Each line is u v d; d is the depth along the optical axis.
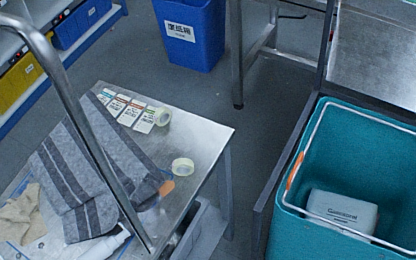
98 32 2.583
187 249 1.339
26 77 2.154
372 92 1.243
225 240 1.645
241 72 1.904
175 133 1.071
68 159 1.038
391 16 1.248
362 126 1.339
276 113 2.062
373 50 1.261
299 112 2.054
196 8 1.874
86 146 0.513
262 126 2.015
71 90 0.453
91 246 0.878
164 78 2.294
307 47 2.379
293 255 1.287
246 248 1.614
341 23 1.312
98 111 1.138
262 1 1.483
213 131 1.065
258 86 2.194
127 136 1.072
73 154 1.047
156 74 2.321
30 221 0.925
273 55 2.013
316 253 1.179
